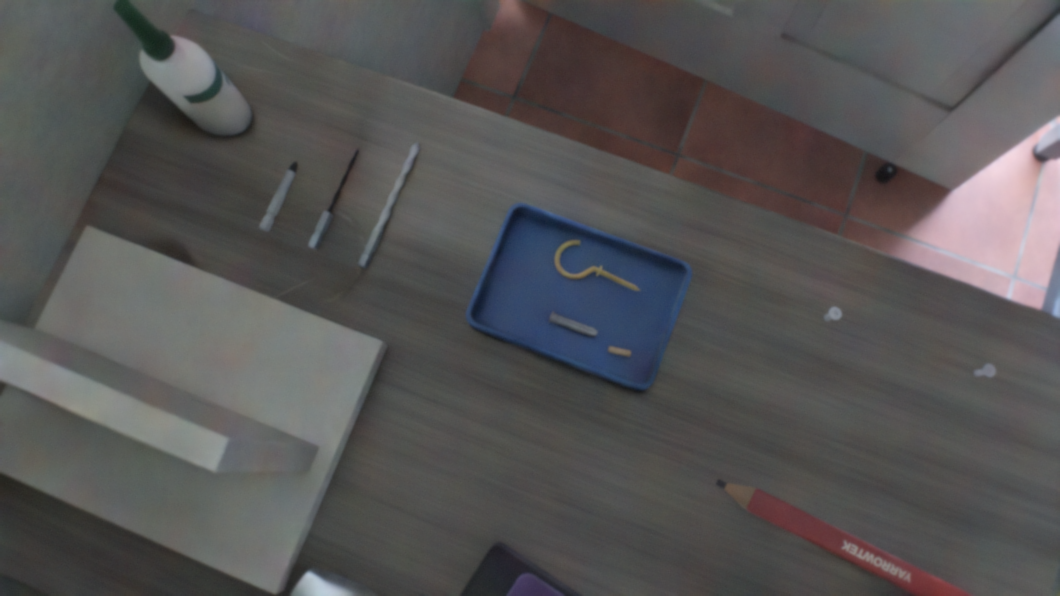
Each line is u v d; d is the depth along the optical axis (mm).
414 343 515
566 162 540
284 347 500
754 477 496
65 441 489
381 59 1058
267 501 480
